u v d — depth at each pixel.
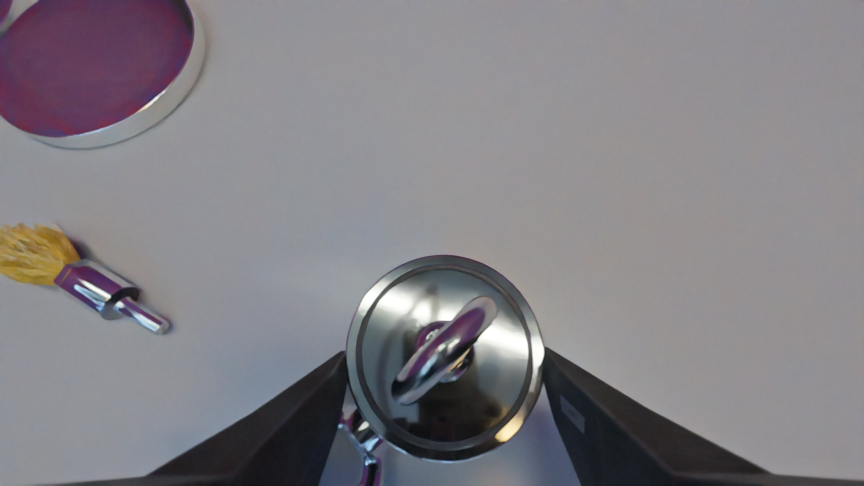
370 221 0.157
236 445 0.074
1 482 0.132
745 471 0.062
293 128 0.173
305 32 0.190
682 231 0.150
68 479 0.131
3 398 0.140
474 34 0.186
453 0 0.193
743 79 0.172
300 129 0.172
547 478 0.126
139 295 0.151
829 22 0.180
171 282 0.152
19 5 0.194
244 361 0.141
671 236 0.150
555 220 0.154
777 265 0.145
